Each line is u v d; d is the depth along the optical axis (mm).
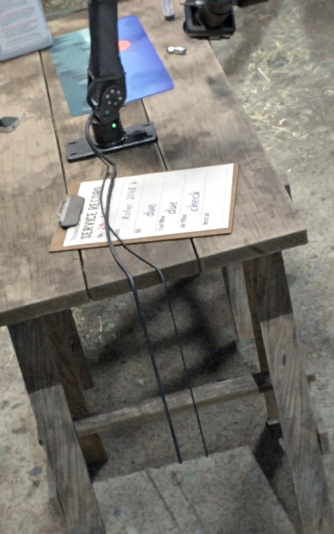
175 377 2893
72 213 2044
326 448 2246
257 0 2201
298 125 3817
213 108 2289
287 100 3976
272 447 2623
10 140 2354
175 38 2604
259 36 4450
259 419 2707
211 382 2850
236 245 1880
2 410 2924
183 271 1882
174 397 2357
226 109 2274
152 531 2490
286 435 2239
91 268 1911
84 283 1881
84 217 2038
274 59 4259
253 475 2564
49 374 2148
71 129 2339
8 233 2056
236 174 2055
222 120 2240
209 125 2234
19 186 2189
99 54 2122
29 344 2121
